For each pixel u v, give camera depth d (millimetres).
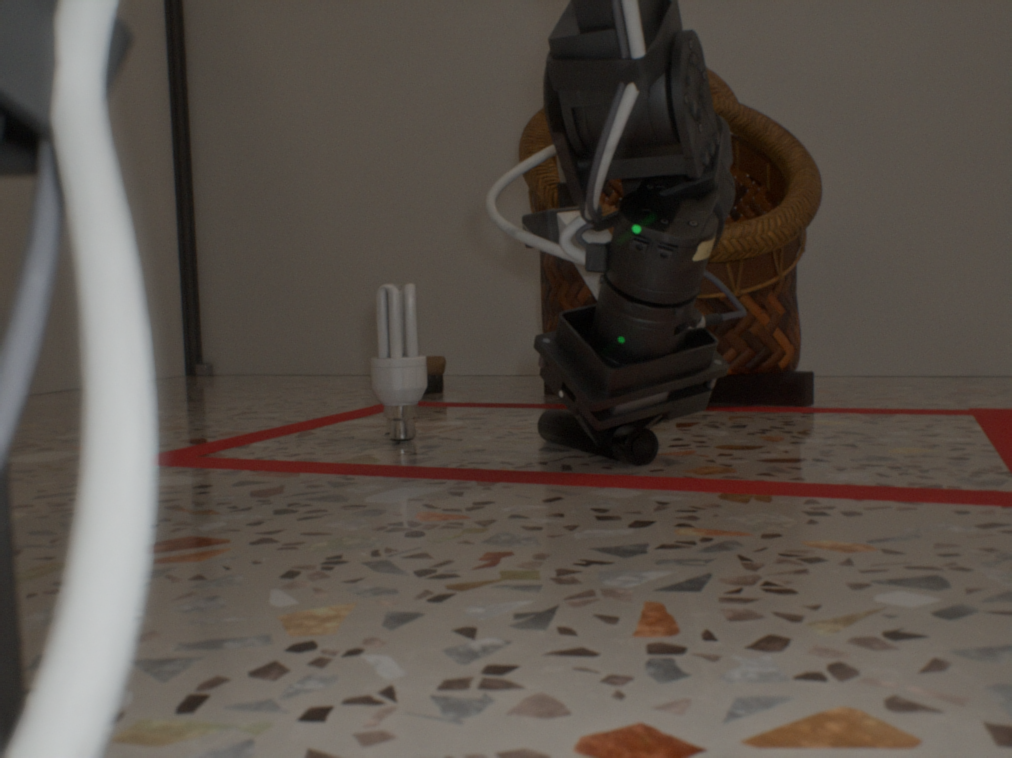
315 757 240
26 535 486
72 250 1354
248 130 1508
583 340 597
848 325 1223
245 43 1496
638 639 316
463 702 270
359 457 700
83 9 134
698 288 581
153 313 1501
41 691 87
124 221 125
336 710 267
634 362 597
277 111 1487
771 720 254
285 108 1481
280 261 1509
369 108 1431
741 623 328
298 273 1500
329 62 1448
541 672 290
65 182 128
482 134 1373
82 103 135
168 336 1532
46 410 1089
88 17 135
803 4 1207
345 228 1463
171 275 1538
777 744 240
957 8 1148
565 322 609
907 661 291
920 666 287
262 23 1482
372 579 392
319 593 375
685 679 282
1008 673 280
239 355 1552
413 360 749
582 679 284
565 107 519
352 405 1051
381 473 631
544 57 1331
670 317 578
